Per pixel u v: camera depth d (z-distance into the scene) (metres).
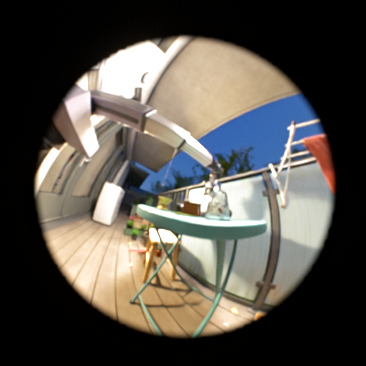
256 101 0.415
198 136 1.601
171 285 0.265
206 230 0.072
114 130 0.768
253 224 0.070
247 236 0.062
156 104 0.902
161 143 1.982
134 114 0.150
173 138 0.261
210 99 0.731
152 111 0.178
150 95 0.694
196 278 0.354
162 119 0.211
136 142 1.952
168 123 0.225
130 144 1.720
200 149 0.324
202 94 0.673
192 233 0.073
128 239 0.785
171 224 0.084
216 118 1.064
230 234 0.066
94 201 0.994
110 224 0.887
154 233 0.557
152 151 2.351
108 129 0.627
